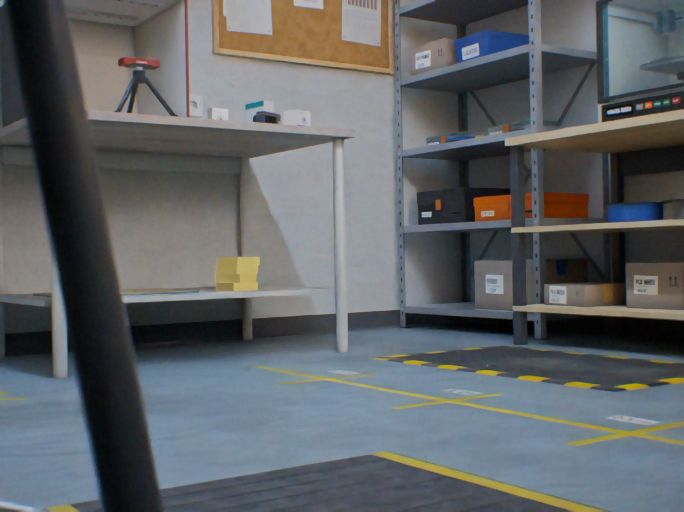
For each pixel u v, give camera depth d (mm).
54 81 339
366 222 4167
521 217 3334
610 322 3728
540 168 3515
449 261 4437
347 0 4099
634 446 1577
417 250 4329
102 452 342
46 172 340
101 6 3225
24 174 3326
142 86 3462
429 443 1634
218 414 1980
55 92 339
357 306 4135
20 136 3001
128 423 343
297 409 2024
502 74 3978
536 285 3520
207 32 3736
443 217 4040
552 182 3985
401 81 4187
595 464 1450
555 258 3978
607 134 3061
